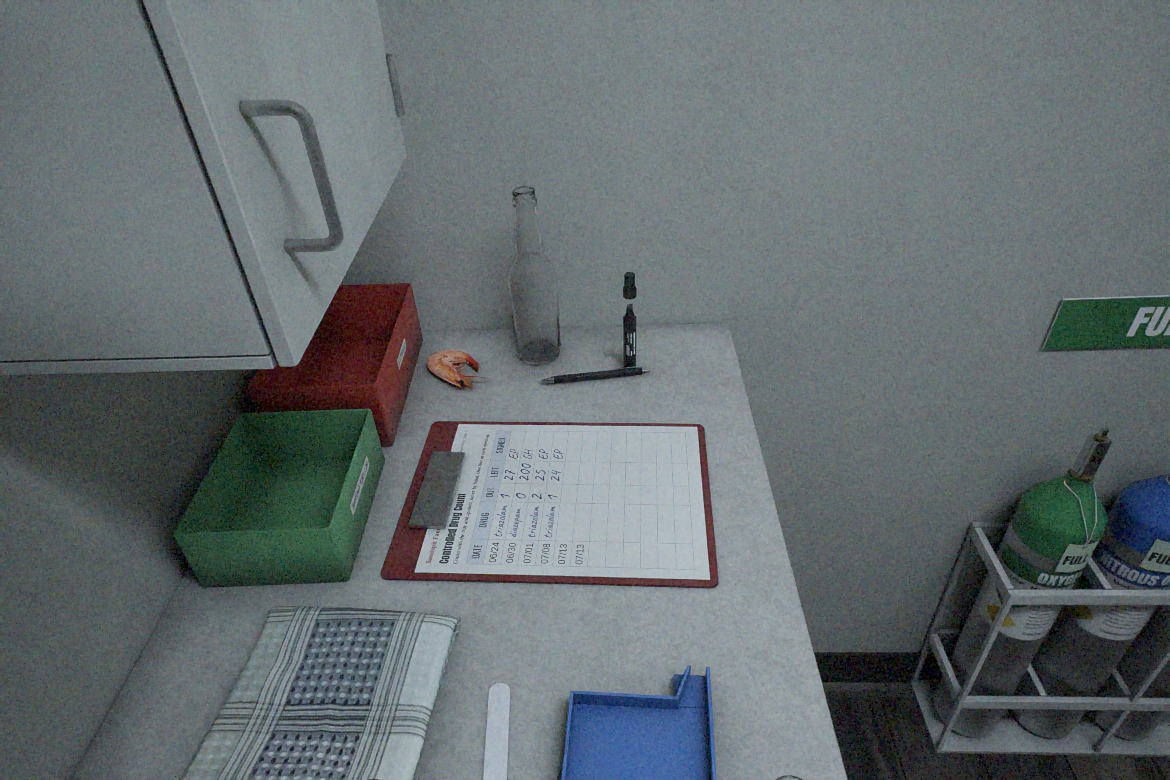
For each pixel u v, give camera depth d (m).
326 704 0.605
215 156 0.366
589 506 0.778
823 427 1.167
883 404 1.138
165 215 0.386
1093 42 0.829
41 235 0.394
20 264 0.404
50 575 0.573
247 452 0.818
